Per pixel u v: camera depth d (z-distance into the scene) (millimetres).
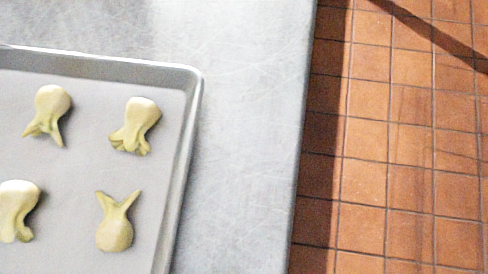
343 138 1347
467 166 1311
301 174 1305
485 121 1366
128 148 367
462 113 1376
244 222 361
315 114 1379
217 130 392
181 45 426
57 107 377
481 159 1319
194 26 435
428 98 1397
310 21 436
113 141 371
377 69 1438
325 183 1294
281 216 363
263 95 405
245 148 386
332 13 1523
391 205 1268
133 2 446
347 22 1509
